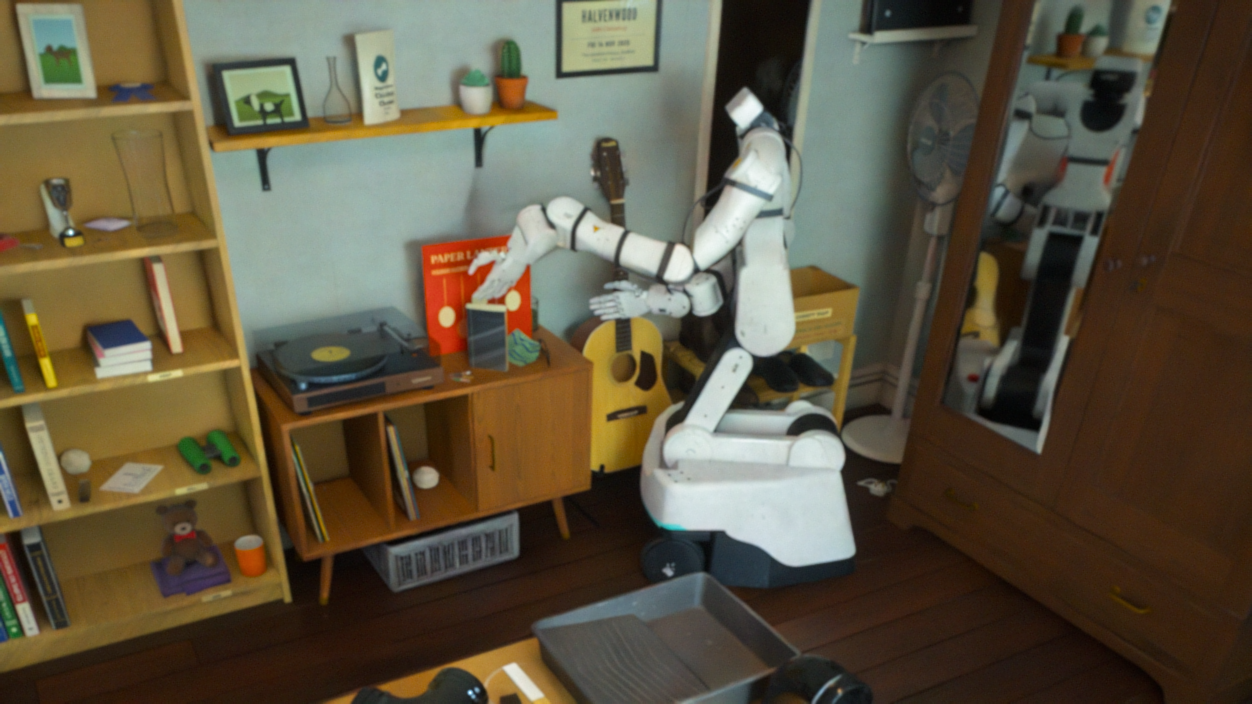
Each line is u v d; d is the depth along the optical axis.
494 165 2.987
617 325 3.237
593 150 3.106
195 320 2.788
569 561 3.268
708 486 2.916
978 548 3.183
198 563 3.018
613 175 3.063
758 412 3.138
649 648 1.662
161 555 3.097
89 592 2.947
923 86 3.549
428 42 2.730
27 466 2.781
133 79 2.434
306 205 2.801
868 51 3.374
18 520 2.594
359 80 2.699
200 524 3.104
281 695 2.732
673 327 3.586
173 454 2.887
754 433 3.158
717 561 3.031
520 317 3.050
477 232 3.069
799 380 3.695
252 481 2.994
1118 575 2.773
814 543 3.035
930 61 3.509
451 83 2.812
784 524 2.983
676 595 1.778
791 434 3.063
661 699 1.551
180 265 2.697
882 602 3.106
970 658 2.891
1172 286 2.431
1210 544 2.527
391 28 2.670
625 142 3.141
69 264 2.336
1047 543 2.950
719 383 2.935
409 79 2.756
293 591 3.119
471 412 2.914
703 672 1.663
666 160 3.238
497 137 2.949
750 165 2.398
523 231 2.547
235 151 2.649
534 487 3.132
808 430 3.006
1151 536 2.655
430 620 3.007
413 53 2.727
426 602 3.081
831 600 3.111
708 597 1.787
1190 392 2.466
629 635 1.688
